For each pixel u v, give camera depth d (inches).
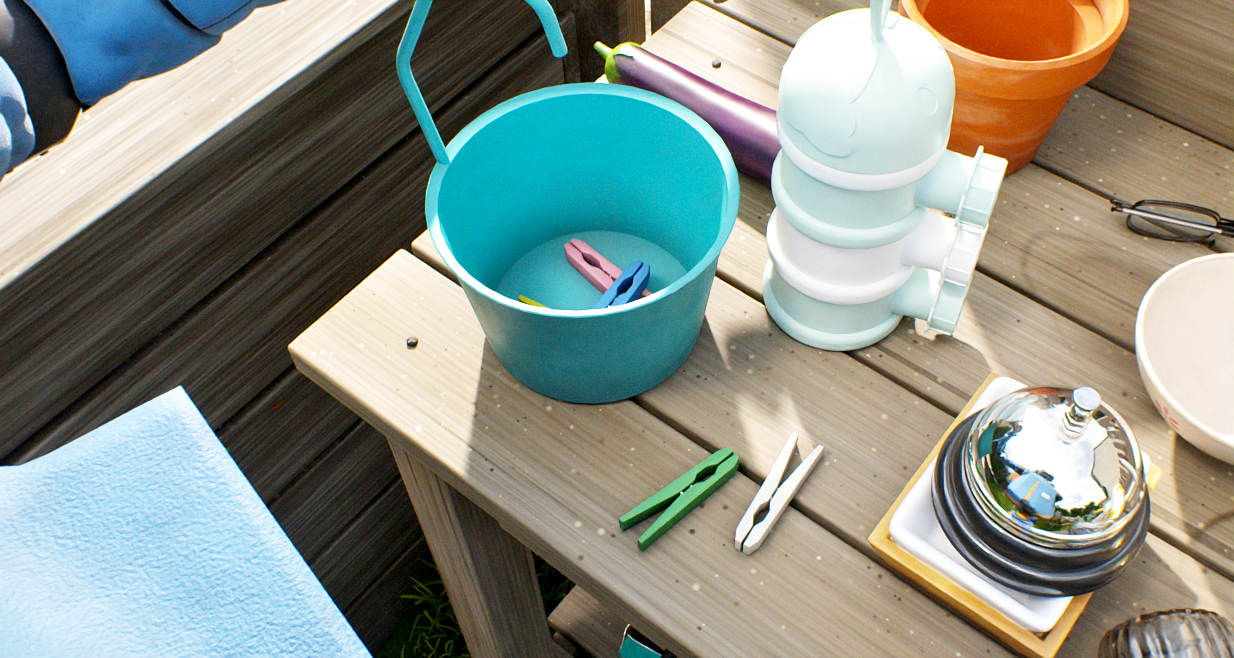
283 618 7.13
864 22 22.13
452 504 31.00
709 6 34.68
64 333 31.45
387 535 51.25
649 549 24.32
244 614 7.13
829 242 24.06
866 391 26.41
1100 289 27.93
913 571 22.34
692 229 27.36
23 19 19.72
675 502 24.45
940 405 26.35
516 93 42.53
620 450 25.72
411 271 28.85
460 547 33.36
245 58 32.91
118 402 34.32
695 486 24.66
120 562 7.32
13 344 30.30
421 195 41.03
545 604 57.63
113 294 32.14
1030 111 27.59
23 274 28.62
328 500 46.03
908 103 21.48
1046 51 29.62
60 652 6.67
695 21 34.02
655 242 28.86
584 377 25.12
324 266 38.73
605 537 24.51
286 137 34.41
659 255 28.69
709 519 24.69
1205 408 25.51
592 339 23.65
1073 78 26.36
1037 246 28.76
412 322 27.93
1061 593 21.23
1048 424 20.55
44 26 20.12
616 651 46.62
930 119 21.78
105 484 7.67
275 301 37.64
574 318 22.87
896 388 26.43
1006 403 21.36
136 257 32.14
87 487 7.65
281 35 33.44
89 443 7.87
